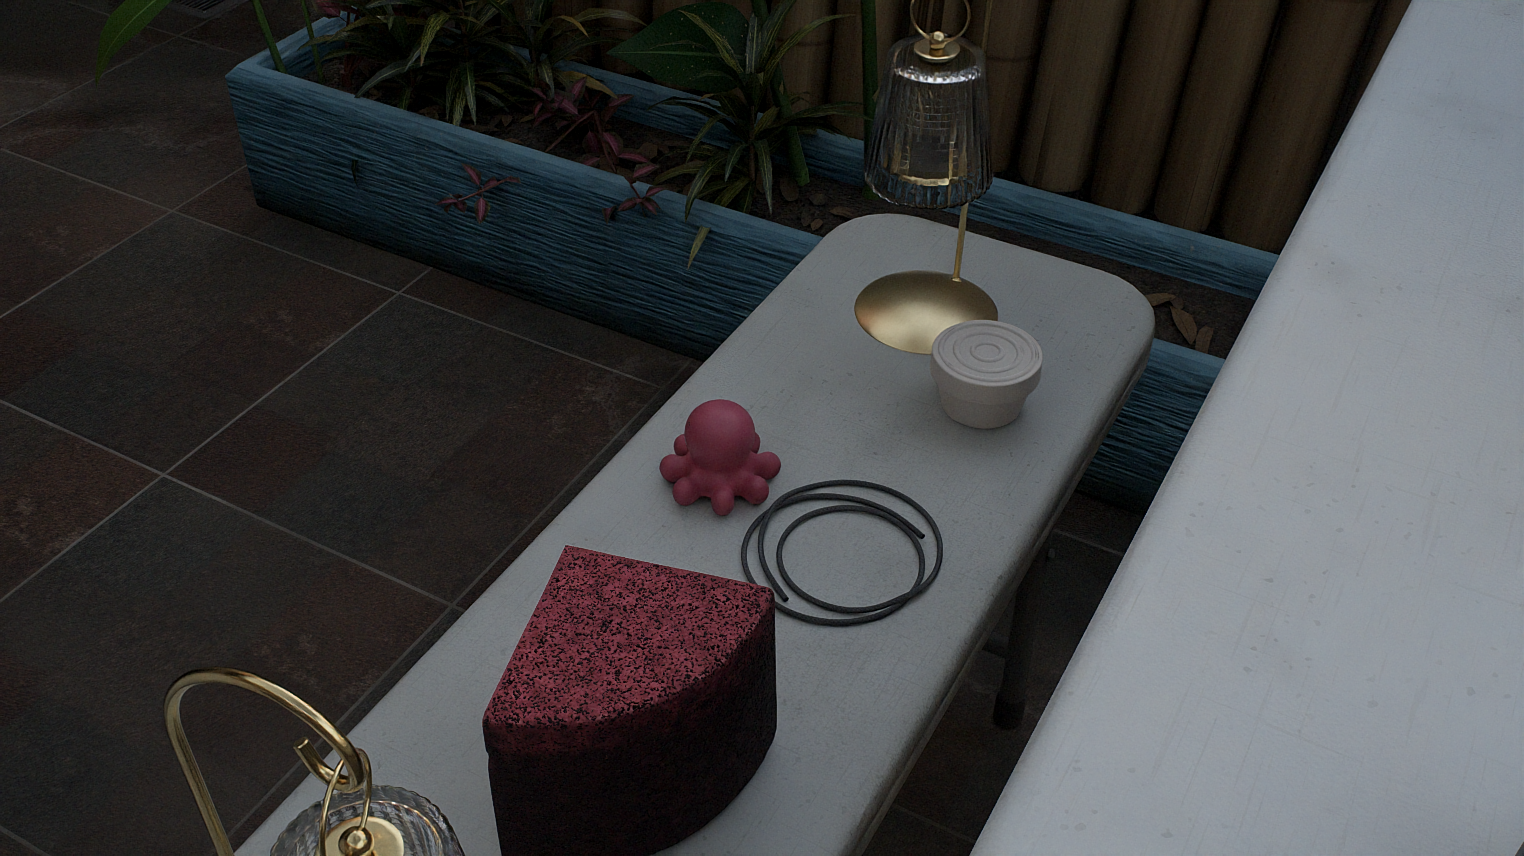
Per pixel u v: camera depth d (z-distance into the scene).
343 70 1.986
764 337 1.116
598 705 0.696
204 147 2.198
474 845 0.776
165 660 1.442
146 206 2.072
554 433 1.705
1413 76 0.800
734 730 0.756
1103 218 1.679
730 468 0.963
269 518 1.595
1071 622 1.488
